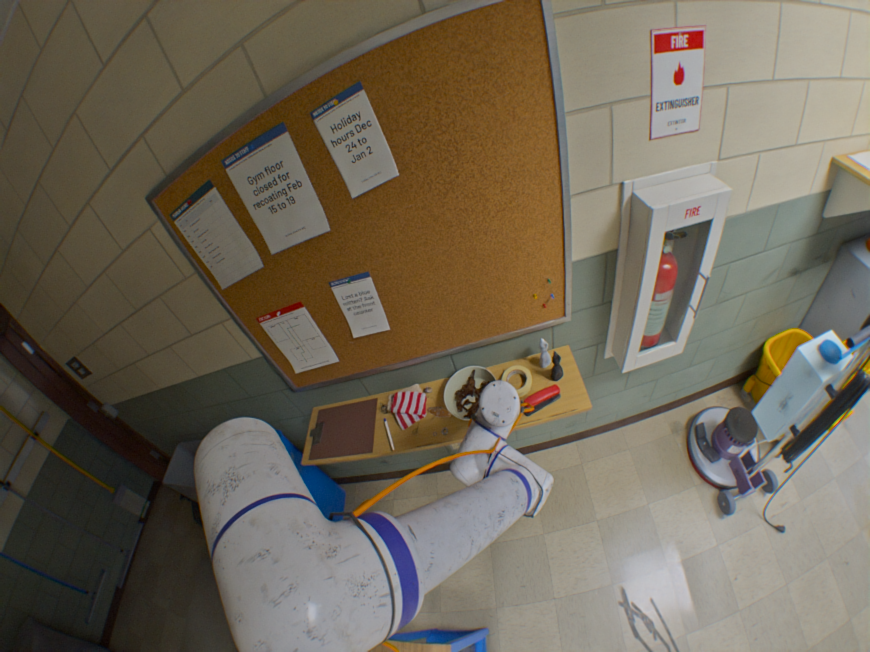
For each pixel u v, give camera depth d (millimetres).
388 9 491
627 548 1178
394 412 1171
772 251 802
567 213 761
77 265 824
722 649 694
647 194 682
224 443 310
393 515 1744
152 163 644
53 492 1483
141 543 2112
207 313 999
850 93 378
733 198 697
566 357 1081
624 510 1297
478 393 1109
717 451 1162
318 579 205
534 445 1642
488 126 636
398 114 621
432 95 596
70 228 724
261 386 1277
